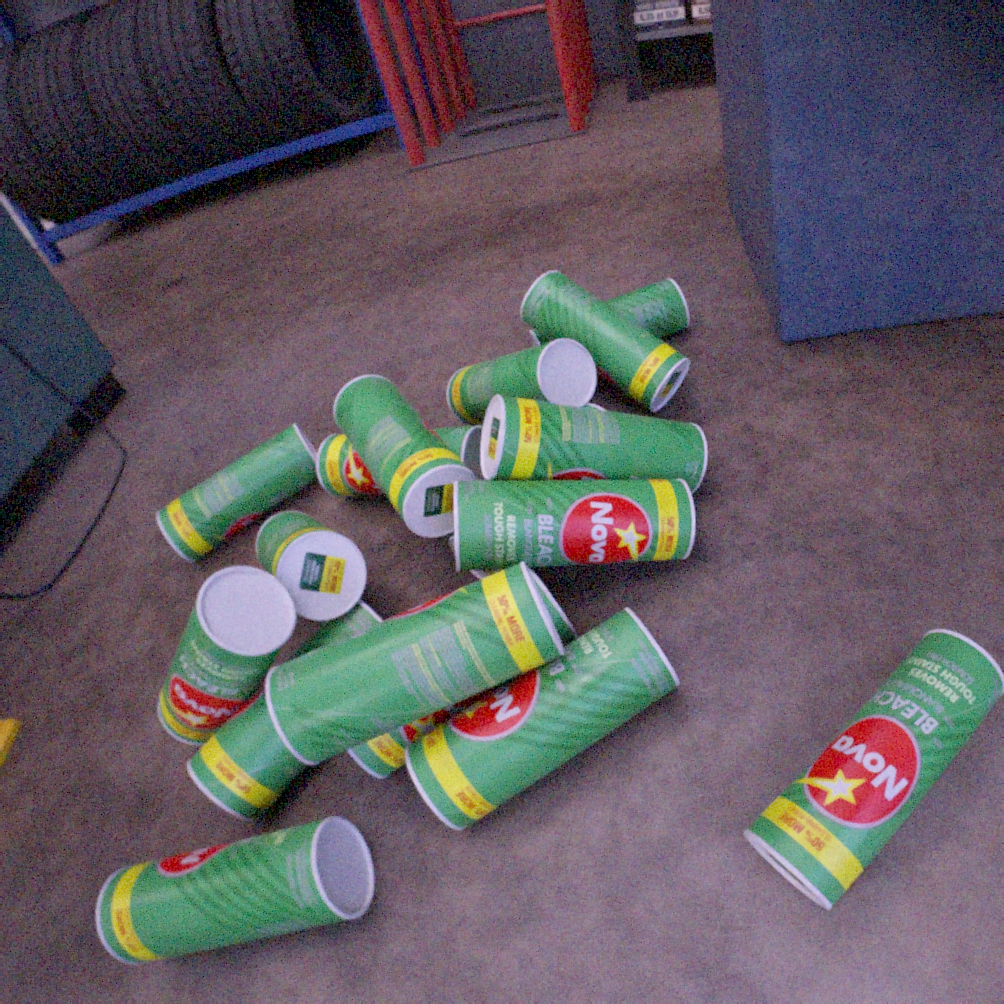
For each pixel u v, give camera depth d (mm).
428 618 339
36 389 591
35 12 1253
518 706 361
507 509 417
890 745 341
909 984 296
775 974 304
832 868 300
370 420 472
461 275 933
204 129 1320
